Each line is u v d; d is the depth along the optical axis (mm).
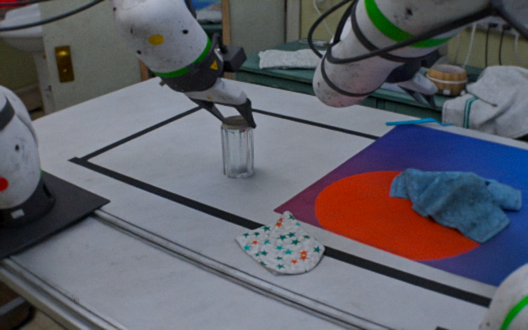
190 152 1135
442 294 693
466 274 730
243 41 2030
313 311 664
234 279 730
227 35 1981
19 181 617
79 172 1053
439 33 518
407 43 547
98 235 843
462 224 829
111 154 1131
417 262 765
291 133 1224
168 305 687
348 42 721
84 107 1415
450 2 476
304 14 1982
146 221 883
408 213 893
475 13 483
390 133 1217
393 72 997
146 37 693
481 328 393
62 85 1863
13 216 809
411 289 708
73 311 658
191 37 735
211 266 747
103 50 1854
